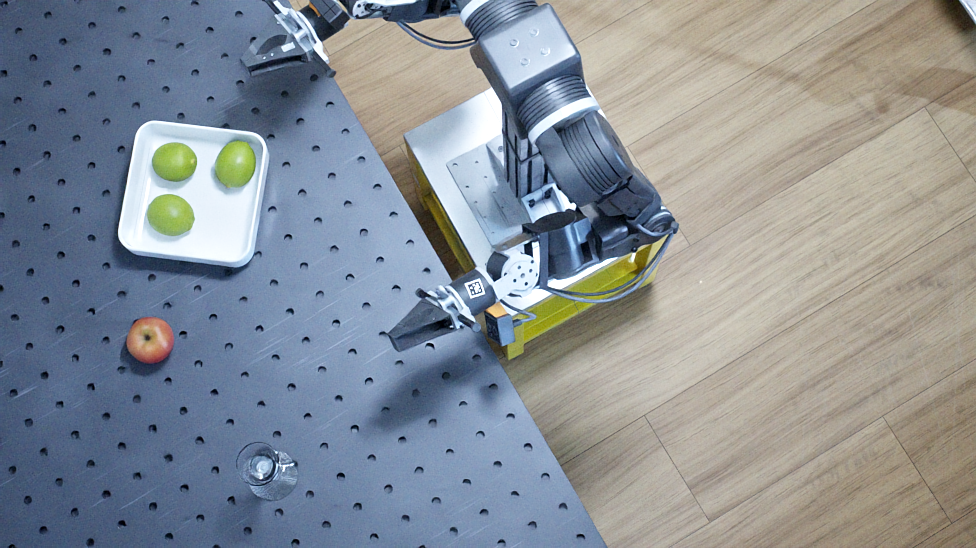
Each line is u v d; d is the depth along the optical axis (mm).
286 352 2908
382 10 2798
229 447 2873
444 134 3326
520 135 2654
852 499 3622
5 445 2879
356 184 2973
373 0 2758
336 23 2700
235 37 3037
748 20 3867
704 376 3686
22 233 2962
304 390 2893
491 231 3271
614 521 3619
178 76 3022
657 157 3797
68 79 3024
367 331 2915
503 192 3288
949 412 3661
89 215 2967
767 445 3650
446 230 3627
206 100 3012
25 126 3005
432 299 2689
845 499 3623
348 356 2905
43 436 2882
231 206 2957
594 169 2543
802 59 3844
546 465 2859
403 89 3841
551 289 2749
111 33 3042
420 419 2880
